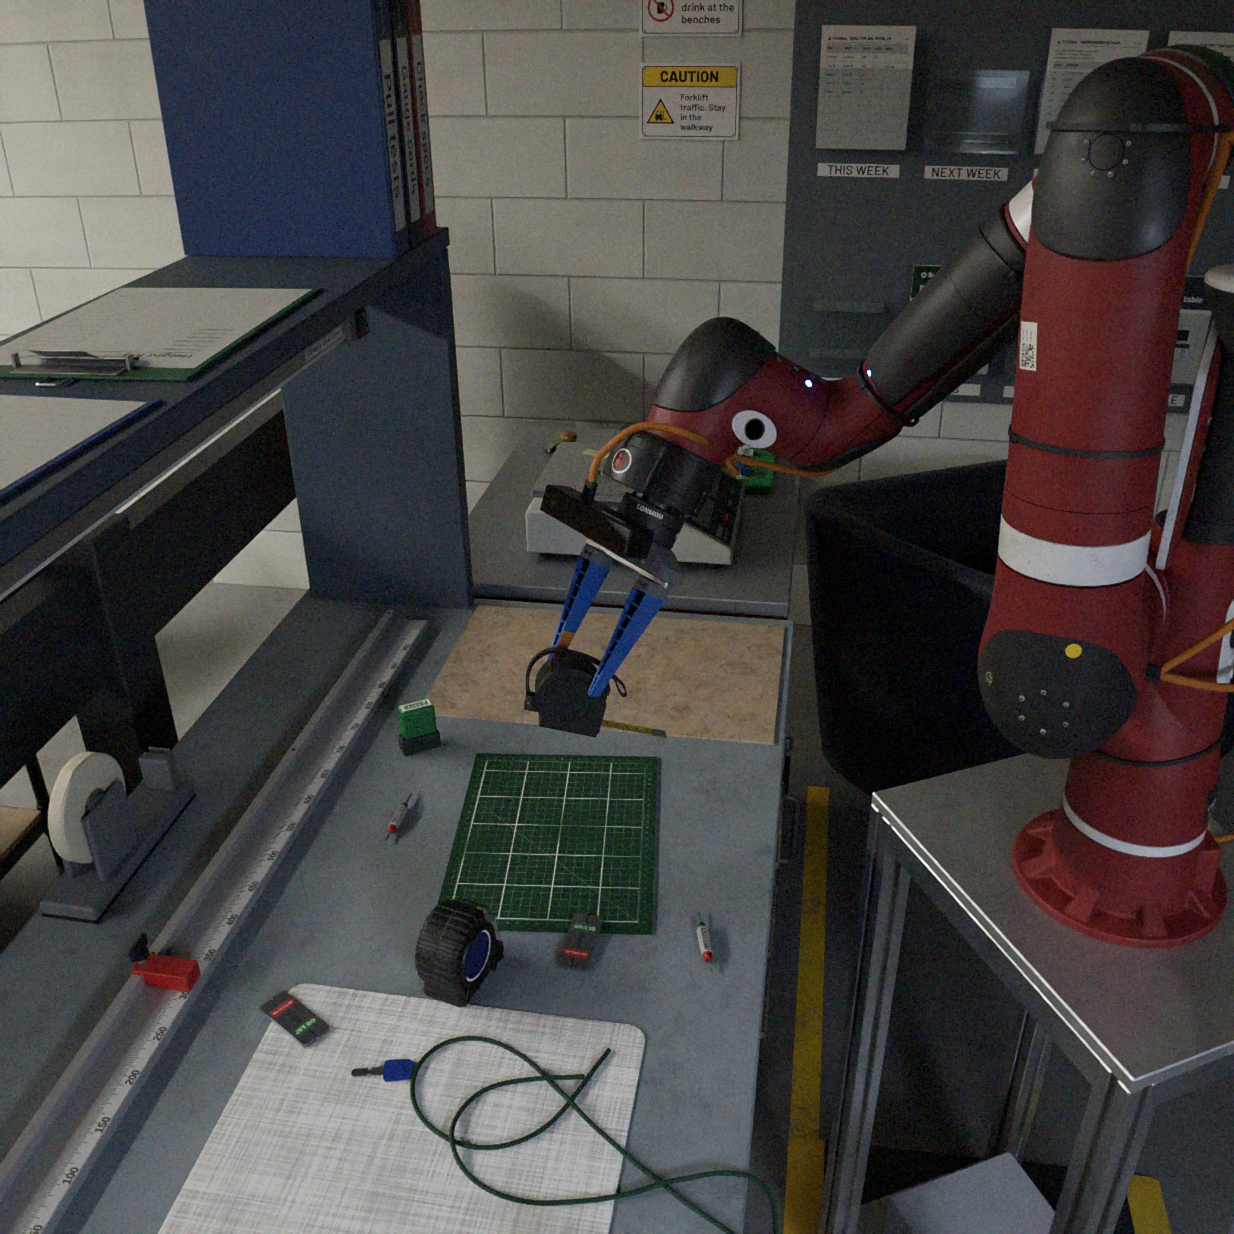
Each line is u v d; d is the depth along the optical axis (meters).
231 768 1.427
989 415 3.168
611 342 3.248
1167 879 1.114
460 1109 0.986
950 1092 2.074
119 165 3.235
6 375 0.984
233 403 1.060
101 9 3.040
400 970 1.135
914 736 2.449
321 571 1.786
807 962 2.357
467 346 3.323
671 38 2.856
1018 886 1.189
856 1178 1.616
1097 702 0.884
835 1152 1.610
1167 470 3.156
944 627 2.243
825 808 2.790
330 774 1.397
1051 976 1.081
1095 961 1.096
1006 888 1.187
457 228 3.168
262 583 3.821
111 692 1.722
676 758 1.437
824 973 2.331
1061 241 0.760
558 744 1.466
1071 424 0.793
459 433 1.660
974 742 2.330
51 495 0.767
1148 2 2.635
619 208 3.073
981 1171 1.642
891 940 1.401
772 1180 1.926
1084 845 1.137
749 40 2.830
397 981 1.123
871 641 2.427
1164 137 0.718
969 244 0.974
